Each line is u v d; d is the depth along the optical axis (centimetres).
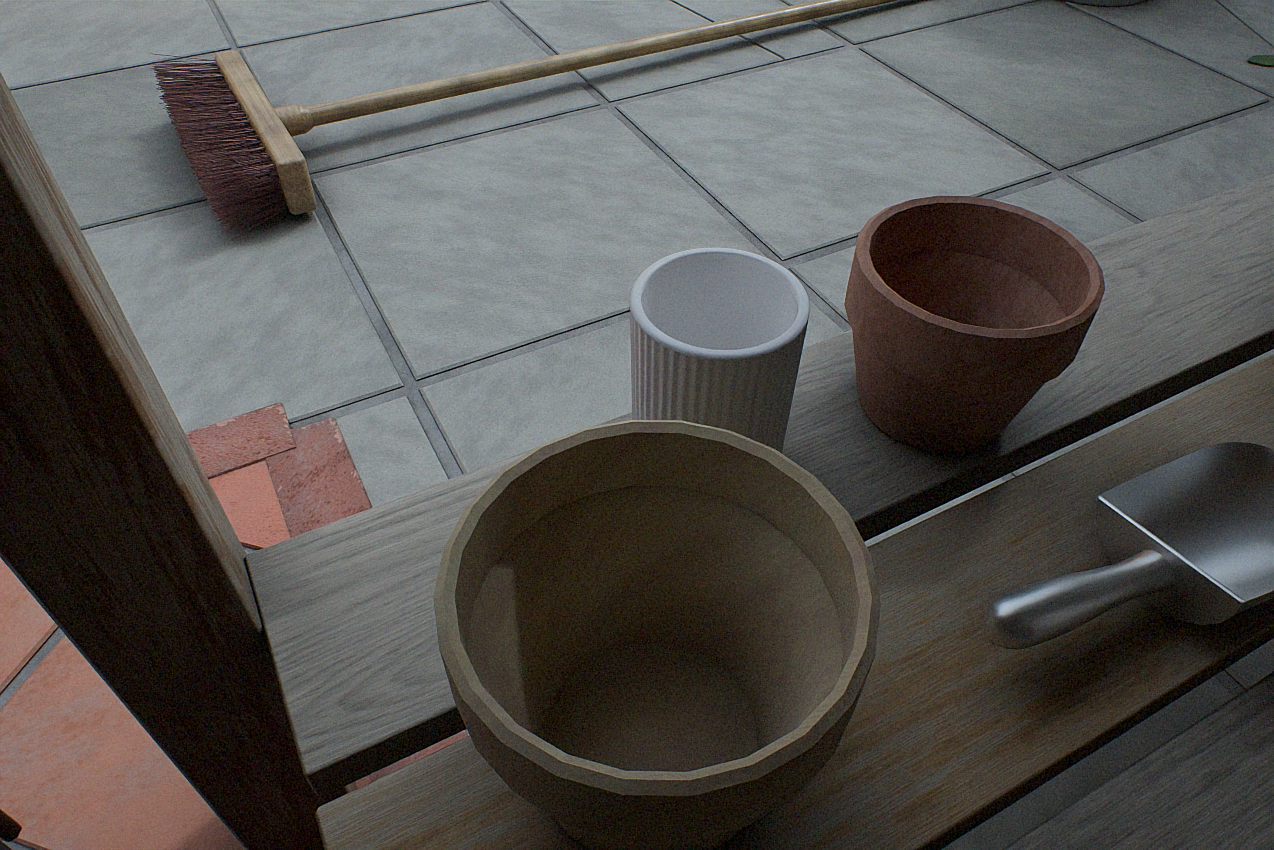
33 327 25.3
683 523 33.1
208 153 93.8
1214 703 59.7
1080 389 48.4
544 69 117.7
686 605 35.3
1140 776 33.7
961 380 39.3
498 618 30.1
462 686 24.0
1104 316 52.7
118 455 29.2
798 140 112.0
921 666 36.8
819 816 32.6
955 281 47.1
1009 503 42.8
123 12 138.4
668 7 141.2
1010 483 43.7
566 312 88.0
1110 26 138.0
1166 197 103.4
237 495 71.6
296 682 36.1
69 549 30.7
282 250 95.0
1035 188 104.6
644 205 101.5
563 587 33.3
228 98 104.9
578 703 34.7
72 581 31.6
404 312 87.9
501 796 33.0
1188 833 32.2
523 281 91.5
